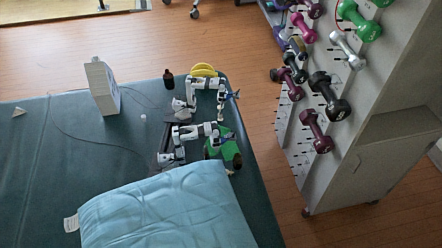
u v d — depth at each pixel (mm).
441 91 1181
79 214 1012
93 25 3111
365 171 1332
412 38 747
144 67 2660
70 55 2776
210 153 1447
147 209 887
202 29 3059
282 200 1823
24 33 3015
